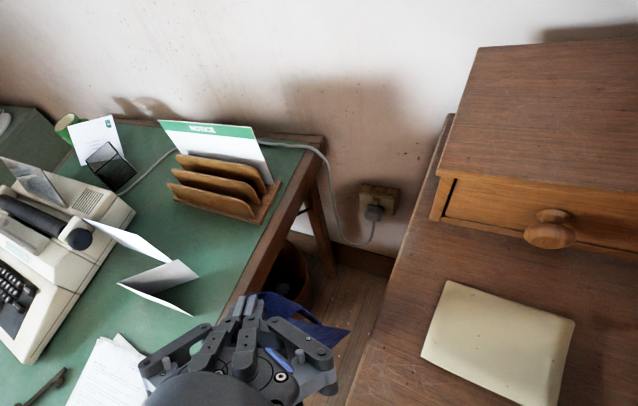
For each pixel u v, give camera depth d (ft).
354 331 3.419
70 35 2.511
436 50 1.342
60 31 2.529
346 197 2.637
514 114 0.961
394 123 1.767
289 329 0.652
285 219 1.828
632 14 0.988
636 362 0.838
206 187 1.994
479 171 0.915
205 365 0.558
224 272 1.757
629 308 0.894
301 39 1.594
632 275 0.927
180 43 2.017
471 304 1.021
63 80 3.254
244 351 0.575
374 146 1.989
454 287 1.064
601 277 0.952
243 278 1.690
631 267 0.937
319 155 1.928
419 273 1.154
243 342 0.615
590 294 0.942
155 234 2.125
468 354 0.959
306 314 1.012
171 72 2.311
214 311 1.658
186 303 1.751
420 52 1.380
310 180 1.995
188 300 1.756
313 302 3.722
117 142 2.724
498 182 0.906
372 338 1.108
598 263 0.971
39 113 4.190
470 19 1.194
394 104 1.663
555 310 0.955
